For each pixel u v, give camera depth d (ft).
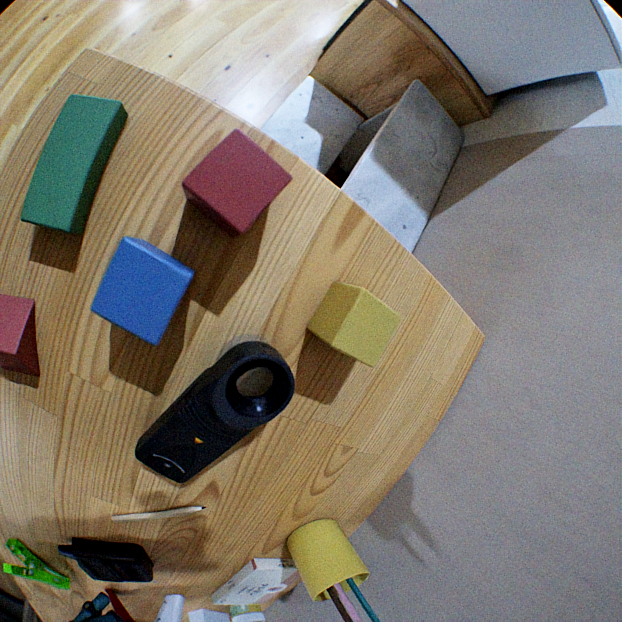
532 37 0.558
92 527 0.497
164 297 0.361
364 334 0.521
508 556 0.469
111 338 0.447
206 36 1.758
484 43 0.847
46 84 1.132
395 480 0.970
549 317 0.747
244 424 0.473
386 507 0.962
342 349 0.509
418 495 0.882
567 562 0.295
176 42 1.658
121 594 0.596
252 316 0.559
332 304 0.561
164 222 0.439
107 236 0.398
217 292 0.516
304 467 0.736
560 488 0.466
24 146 0.247
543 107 0.934
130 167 0.379
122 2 1.027
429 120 1.389
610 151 0.528
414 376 0.816
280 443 0.675
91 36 1.116
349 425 0.757
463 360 0.921
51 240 0.344
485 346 0.956
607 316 0.530
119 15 1.131
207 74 1.974
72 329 0.405
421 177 1.475
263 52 2.088
